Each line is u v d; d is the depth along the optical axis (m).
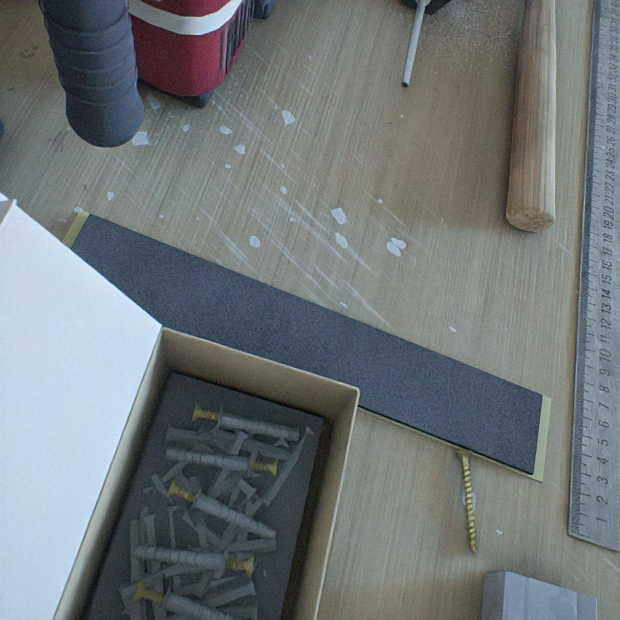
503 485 0.346
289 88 0.430
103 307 0.246
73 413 0.232
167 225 0.368
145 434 0.310
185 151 0.391
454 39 0.485
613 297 0.414
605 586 0.335
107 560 0.275
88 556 0.252
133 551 0.268
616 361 0.394
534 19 0.481
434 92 0.457
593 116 0.480
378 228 0.398
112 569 0.274
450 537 0.328
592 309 0.406
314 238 0.385
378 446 0.340
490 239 0.413
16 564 0.211
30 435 0.216
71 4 0.243
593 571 0.337
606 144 0.471
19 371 0.212
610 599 0.333
